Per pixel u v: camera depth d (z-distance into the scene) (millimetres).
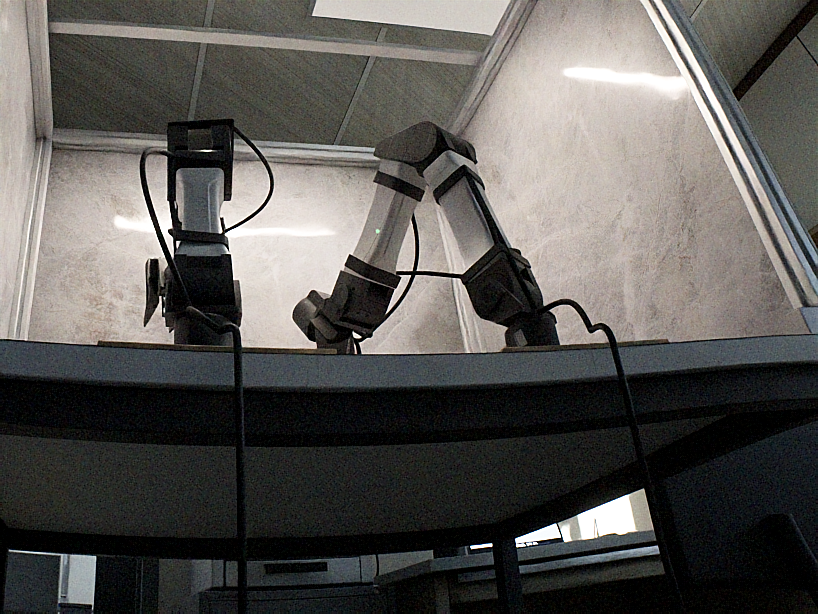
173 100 2886
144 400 603
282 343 1651
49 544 1295
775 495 999
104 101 2901
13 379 608
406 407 609
